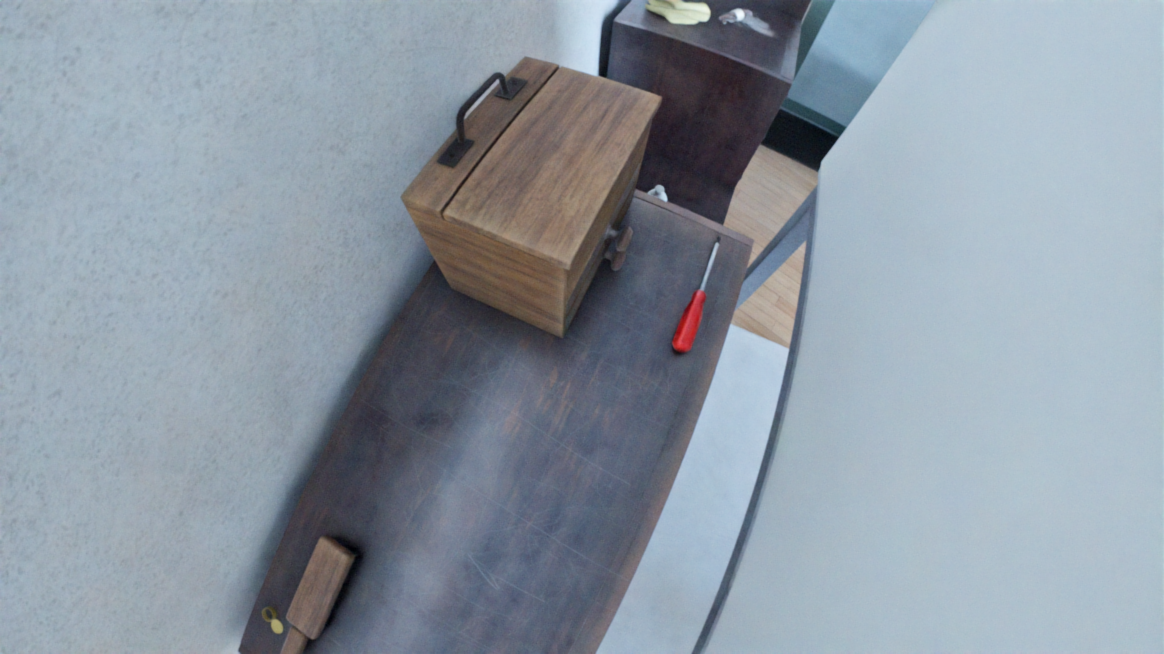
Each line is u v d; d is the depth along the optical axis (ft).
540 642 1.306
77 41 0.286
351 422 1.579
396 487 1.497
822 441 1.100
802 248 5.242
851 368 1.091
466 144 1.222
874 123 1.346
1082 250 0.371
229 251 0.871
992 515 0.434
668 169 3.546
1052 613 0.247
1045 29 0.418
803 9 2.646
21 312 0.356
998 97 0.612
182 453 0.884
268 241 0.996
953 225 0.766
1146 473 0.190
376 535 1.423
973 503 0.486
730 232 1.960
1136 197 0.254
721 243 1.933
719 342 1.751
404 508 1.469
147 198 0.583
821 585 0.794
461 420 1.604
